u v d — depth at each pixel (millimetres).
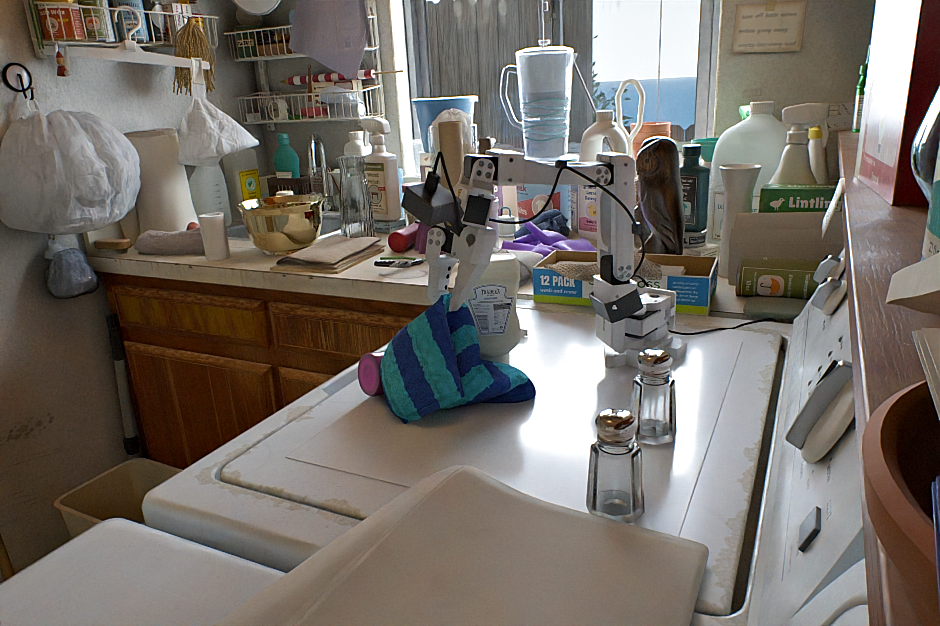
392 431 723
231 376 1595
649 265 1026
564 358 889
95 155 1498
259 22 2010
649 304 850
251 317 1506
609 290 803
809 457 488
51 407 1660
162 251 1632
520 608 446
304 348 1462
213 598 498
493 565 485
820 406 498
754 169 1132
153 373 1724
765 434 724
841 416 464
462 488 555
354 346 1398
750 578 489
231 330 1548
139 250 1643
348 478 642
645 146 1152
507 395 776
